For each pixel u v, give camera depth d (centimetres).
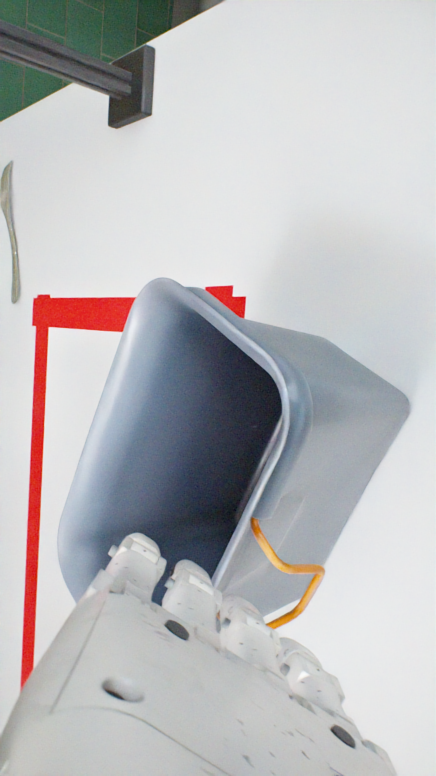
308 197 42.3
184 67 52.3
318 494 34.4
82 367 65.4
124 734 7.8
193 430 39.2
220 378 37.9
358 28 39.1
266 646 16.7
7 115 143.5
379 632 38.2
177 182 53.1
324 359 35.8
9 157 78.9
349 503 37.9
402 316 36.9
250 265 46.5
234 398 39.7
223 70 48.6
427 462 35.8
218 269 49.2
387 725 37.9
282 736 10.3
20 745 7.9
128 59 56.4
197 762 8.1
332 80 40.7
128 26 161.2
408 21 36.5
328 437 30.6
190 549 43.2
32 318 74.1
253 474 45.5
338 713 15.0
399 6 37.0
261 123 45.6
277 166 44.4
